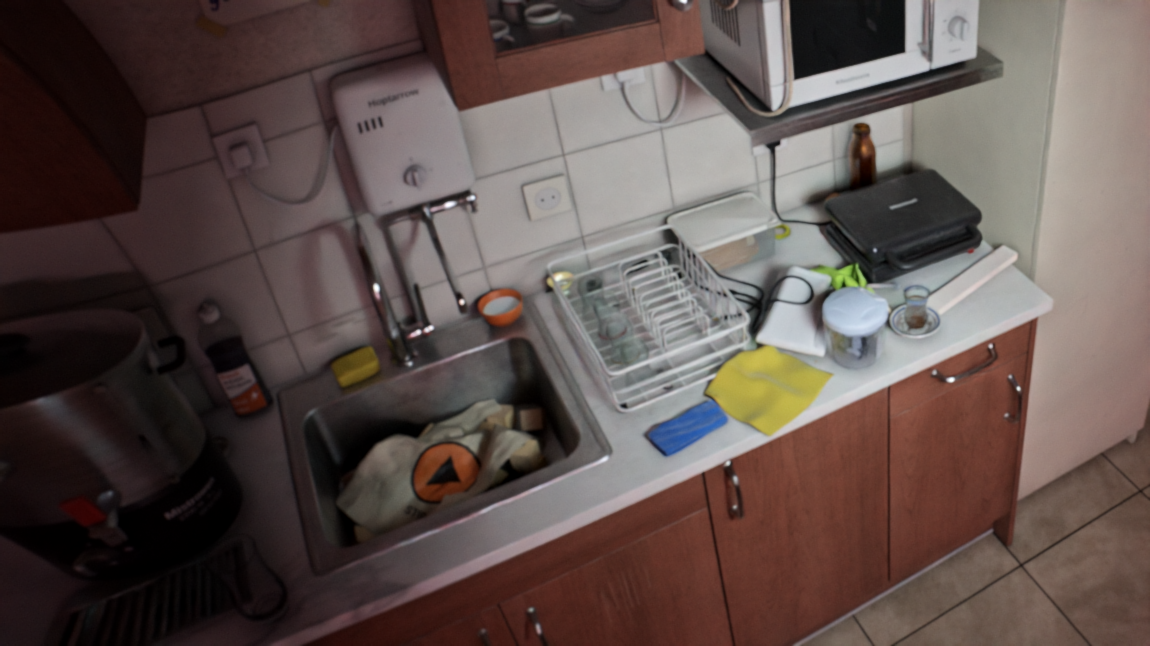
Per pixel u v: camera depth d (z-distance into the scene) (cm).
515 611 164.5
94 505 121.8
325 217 165.9
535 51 145.0
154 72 136.1
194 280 153.9
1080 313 237.5
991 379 217.6
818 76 171.4
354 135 154.8
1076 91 194.2
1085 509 275.4
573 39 148.1
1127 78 201.9
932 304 202.9
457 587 153.7
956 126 225.1
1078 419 264.2
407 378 180.0
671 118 200.1
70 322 127.9
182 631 129.6
